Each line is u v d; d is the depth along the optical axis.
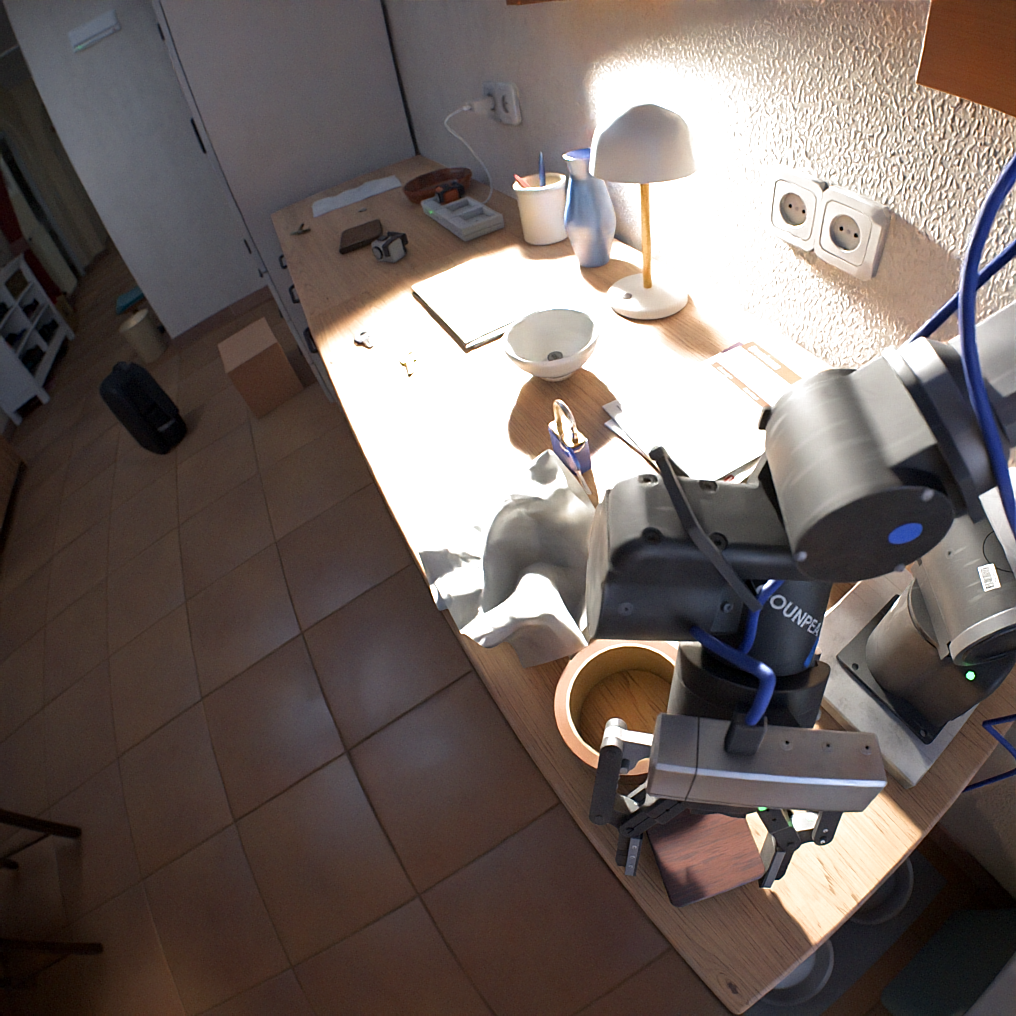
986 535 0.249
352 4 0.922
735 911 0.282
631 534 0.182
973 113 0.311
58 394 2.231
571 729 0.312
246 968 0.764
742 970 0.258
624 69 0.573
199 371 2.142
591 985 0.832
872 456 0.148
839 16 0.336
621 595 0.195
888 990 0.771
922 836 0.302
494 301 0.677
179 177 1.757
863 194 0.443
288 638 1.294
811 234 0.511
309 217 1.078
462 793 1.075
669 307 0.645
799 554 0.164
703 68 0.485
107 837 0.879
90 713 1.090
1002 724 0.343
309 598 1.373
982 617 0.233
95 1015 0.565
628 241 0.805
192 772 1.037
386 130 1.256
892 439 0.148
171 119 1.541
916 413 0.146
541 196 0.726
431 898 0.927
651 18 0.484
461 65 0.881
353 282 0.811
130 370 1.549
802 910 0.279
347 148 1.219
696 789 0.180
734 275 0.660
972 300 0.116
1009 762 0.671
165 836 0.920
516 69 0.749
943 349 0.145
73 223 3.496
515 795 1.077
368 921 0.881
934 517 0.155
